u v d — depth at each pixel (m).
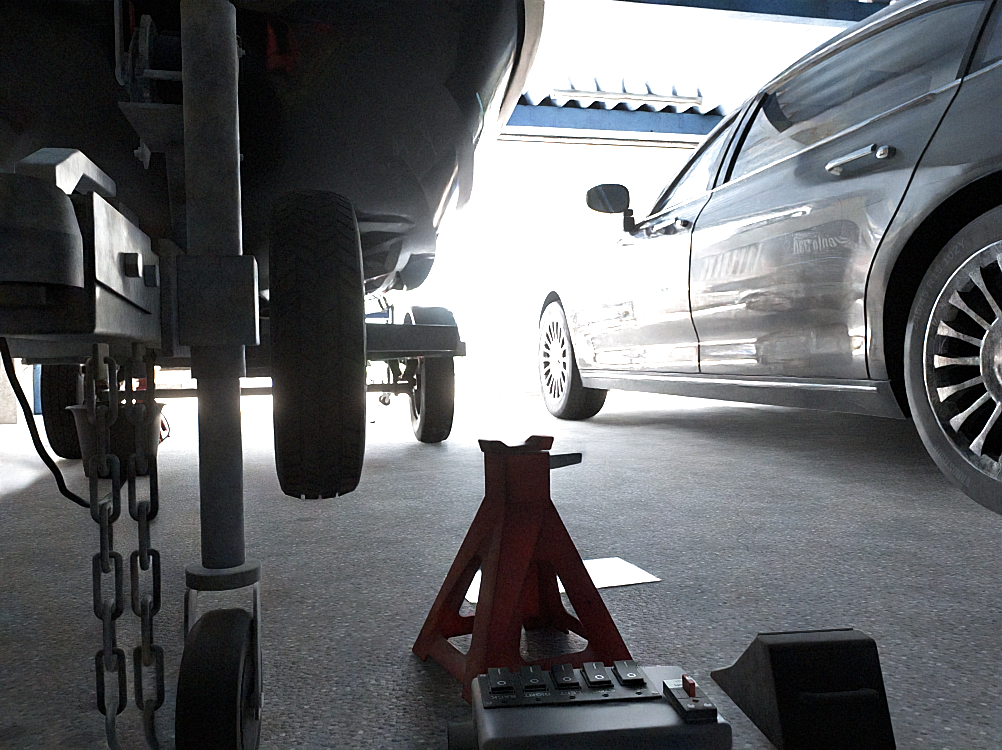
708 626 1.132
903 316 2.079
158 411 2.786
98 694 0.674
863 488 2.213
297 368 1.189
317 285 1.209
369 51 1.508
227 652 0.673
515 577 0.940
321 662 1.028
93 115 1.489
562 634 1.112
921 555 1.492
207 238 0.732
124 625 1.188
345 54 1.494
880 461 2.727
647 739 0.642
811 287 2.340
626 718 0.663
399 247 2.167
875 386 2.142
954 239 1.852
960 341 1.919
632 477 2.490
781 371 2.558
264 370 2.425
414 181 1.847
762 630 1.112
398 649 1.068
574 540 1.669
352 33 1.466
